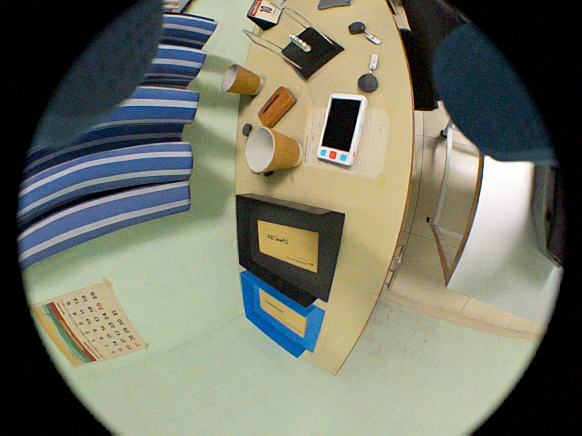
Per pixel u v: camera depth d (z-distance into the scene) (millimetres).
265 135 360
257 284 553
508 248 126
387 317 802
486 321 480
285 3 238
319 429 270
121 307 339
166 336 493
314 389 443
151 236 421
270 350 622
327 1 162
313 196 404
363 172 312
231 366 513
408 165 251
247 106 489
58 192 83
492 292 151
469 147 508
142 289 410
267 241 543
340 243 382
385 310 860
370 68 226
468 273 198
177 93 229
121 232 335
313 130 361
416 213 833
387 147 268
